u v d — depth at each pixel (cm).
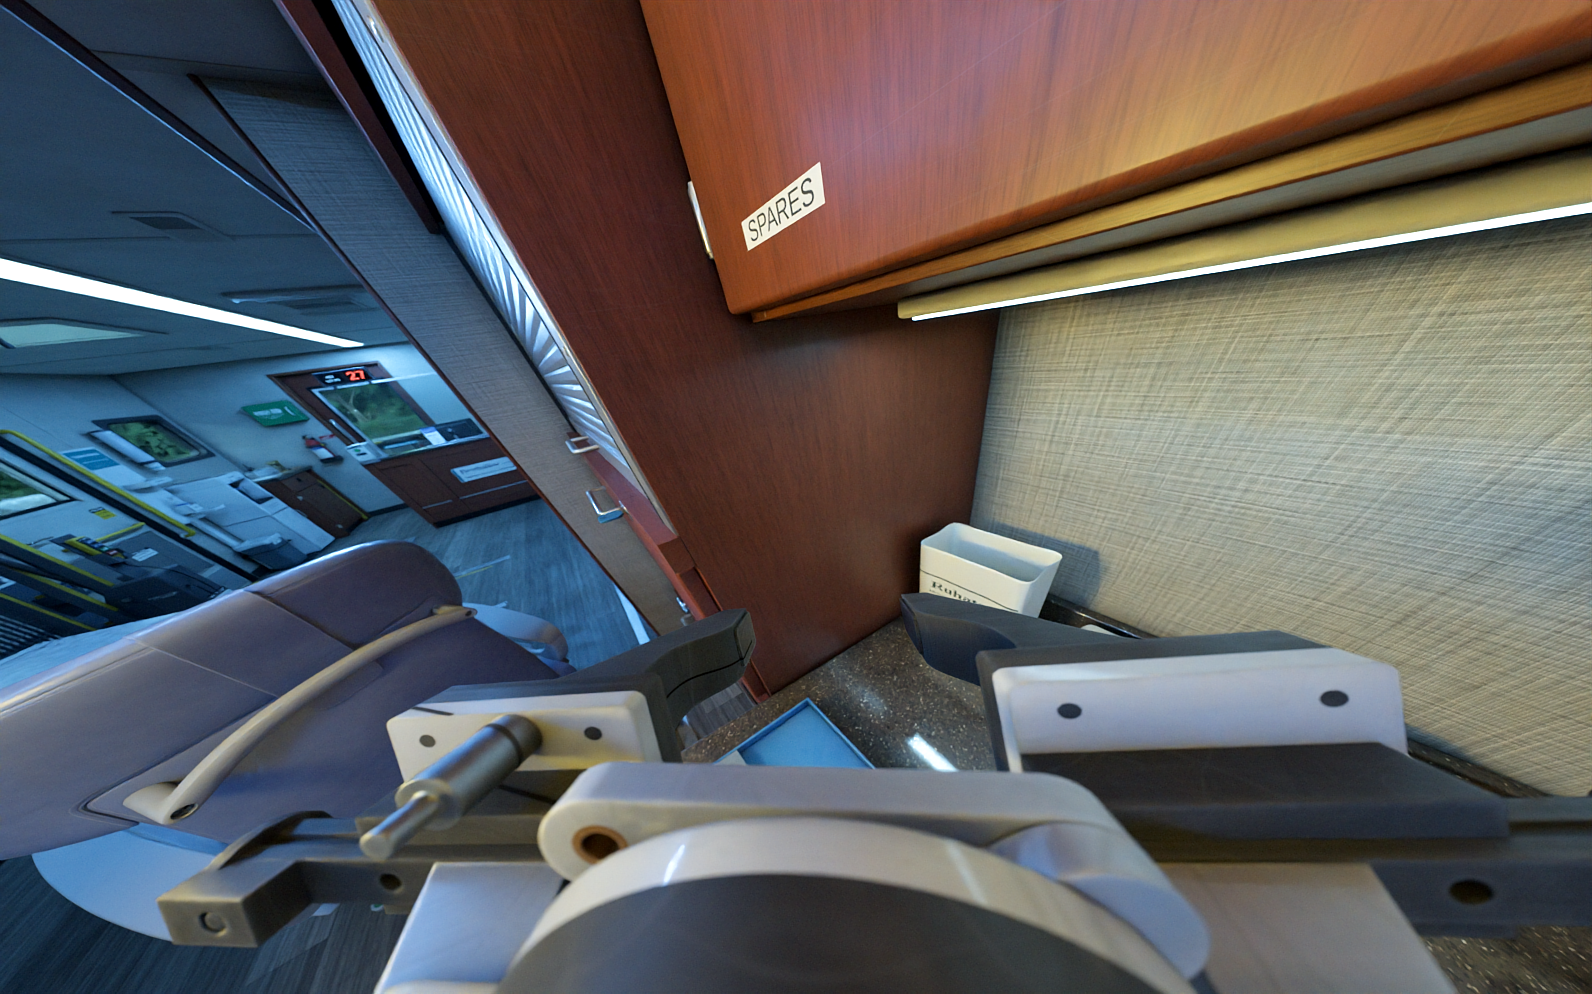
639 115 17.7
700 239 21.3
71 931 99.5
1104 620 46.8
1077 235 10.3
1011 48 8.1
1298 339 24.9
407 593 72.0
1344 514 27.5
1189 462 32.9
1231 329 26.9
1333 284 22.8
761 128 14.1
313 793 61.1
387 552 69.2
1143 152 7.5
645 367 23.0
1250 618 35.6
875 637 56.0
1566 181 8.8
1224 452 30.7
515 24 14.7
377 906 84.1
